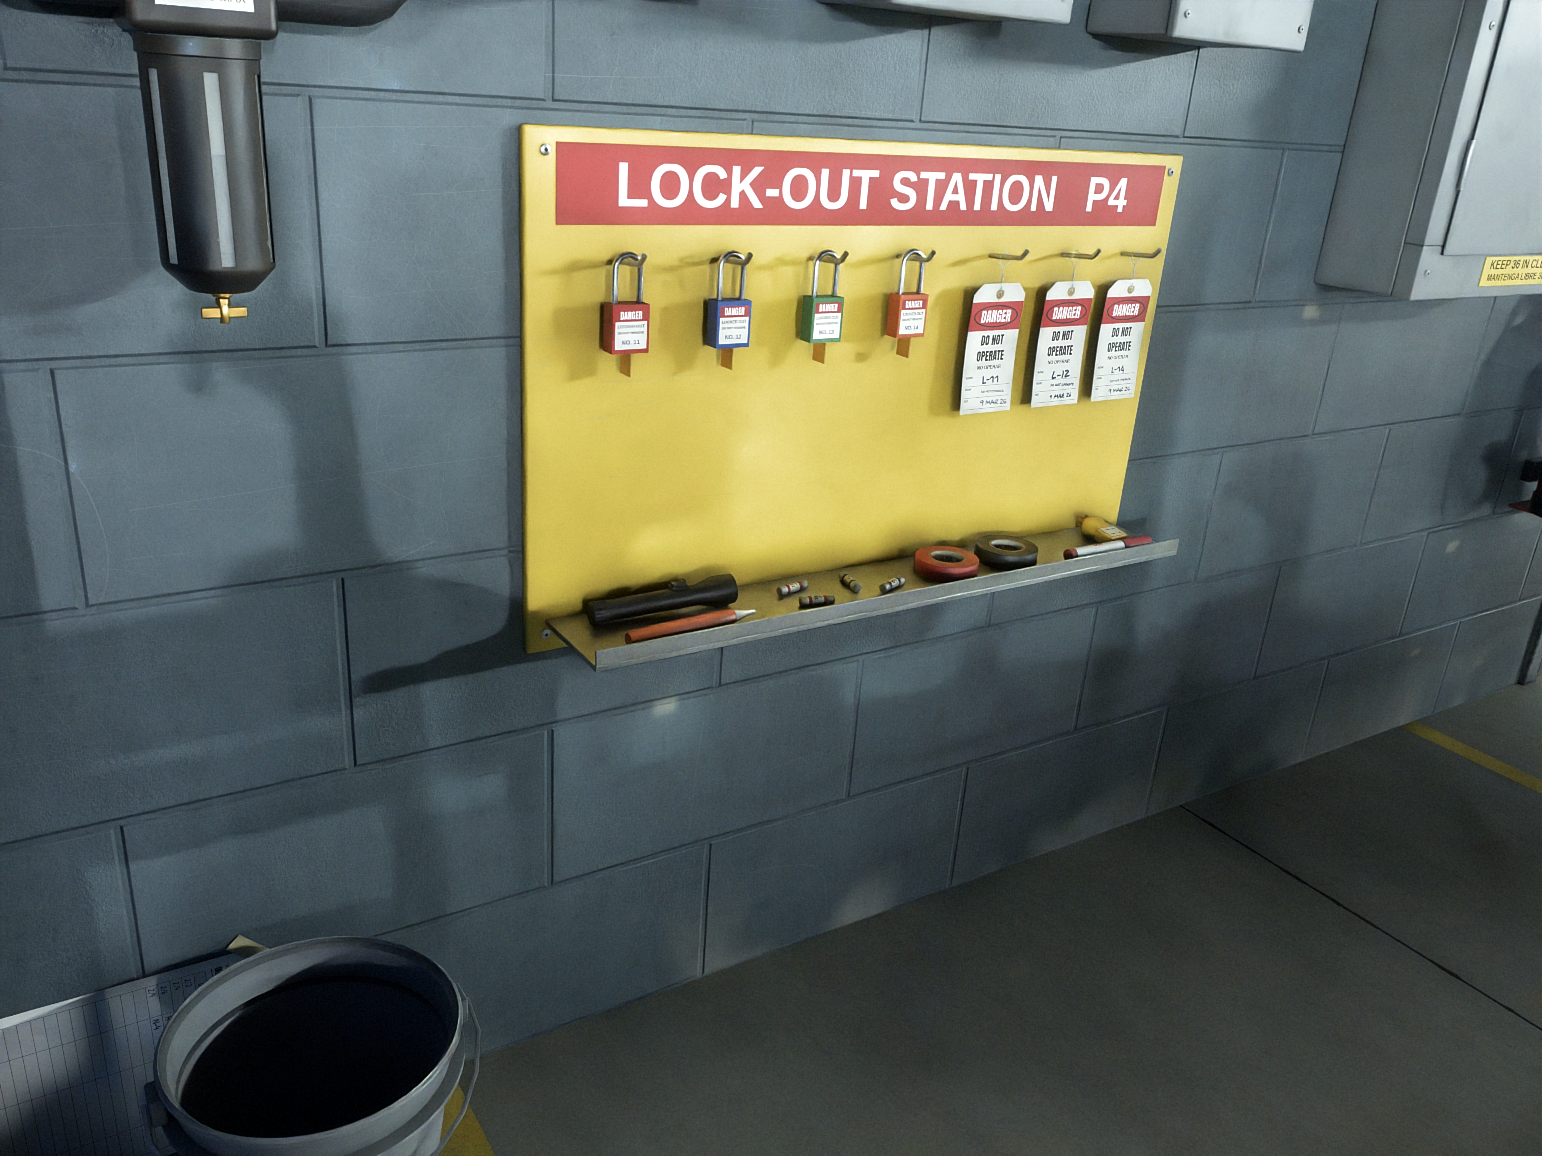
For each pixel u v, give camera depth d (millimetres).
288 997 1183
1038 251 1418
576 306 1137
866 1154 1319
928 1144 1337
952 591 1369
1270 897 1805
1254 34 1320
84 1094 1162
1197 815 2001
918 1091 1407
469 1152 1285
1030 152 1360
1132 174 1453
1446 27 1527
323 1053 1213
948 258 1351
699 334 1217
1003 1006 1549
